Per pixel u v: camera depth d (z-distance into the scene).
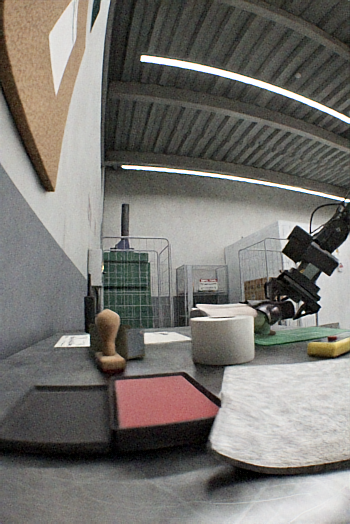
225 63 3.329
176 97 3.825
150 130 5.069
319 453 0.095
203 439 0.129
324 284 4.827
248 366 0.289
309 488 0.075
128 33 2.679
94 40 1.139
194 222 7.047
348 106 4.006
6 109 0.337
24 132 0.421
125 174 6.700
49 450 0.106
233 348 0.323
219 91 4.066
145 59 2.617
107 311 0.323
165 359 0.374
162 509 0.073
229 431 0.116
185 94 3.884
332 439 0.104
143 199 6.743
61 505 0.068
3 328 0.400
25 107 0.362
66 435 0.127
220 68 2.839
